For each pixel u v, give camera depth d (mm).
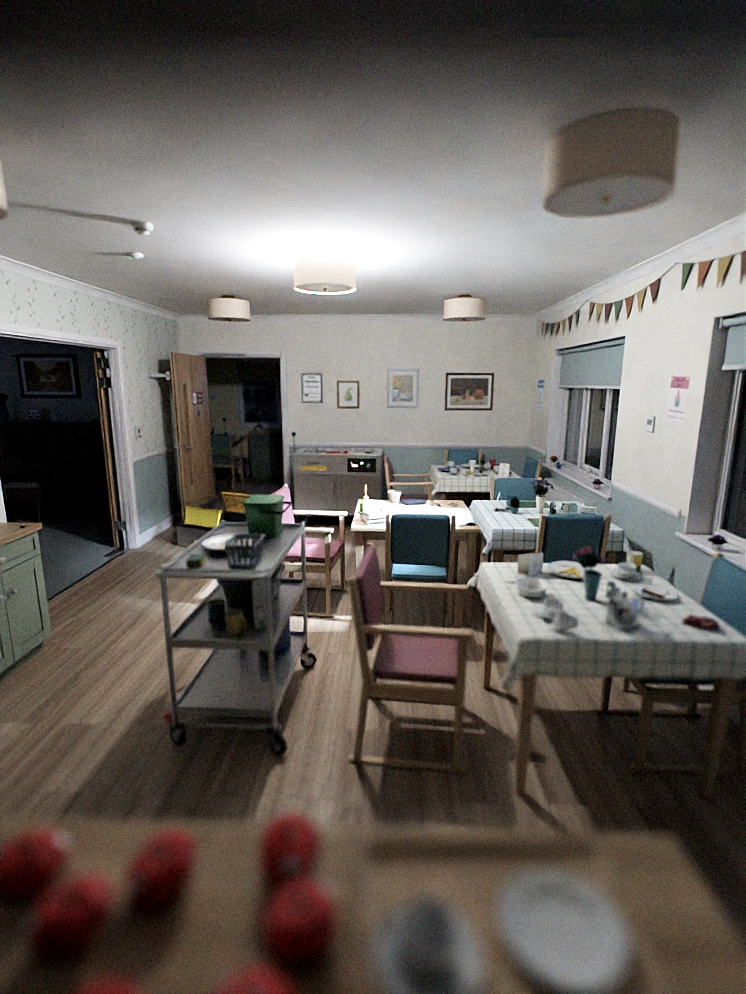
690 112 1628
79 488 6769
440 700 2299
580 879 838
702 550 3019
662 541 3460
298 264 3293
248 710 2425
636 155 1542
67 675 3133
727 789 2265
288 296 5103
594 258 3526
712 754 2160
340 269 3262
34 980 714
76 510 6822
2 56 117
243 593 2728
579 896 815
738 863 1915
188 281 4362
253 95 135
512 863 886
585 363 5051
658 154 1553
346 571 4878
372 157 1959
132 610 4030
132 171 2094
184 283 4450
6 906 815
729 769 2360
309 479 6206
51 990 702
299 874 828
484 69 122
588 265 3735
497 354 6572
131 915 801
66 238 3070
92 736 2594
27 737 2585
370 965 727
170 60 118
